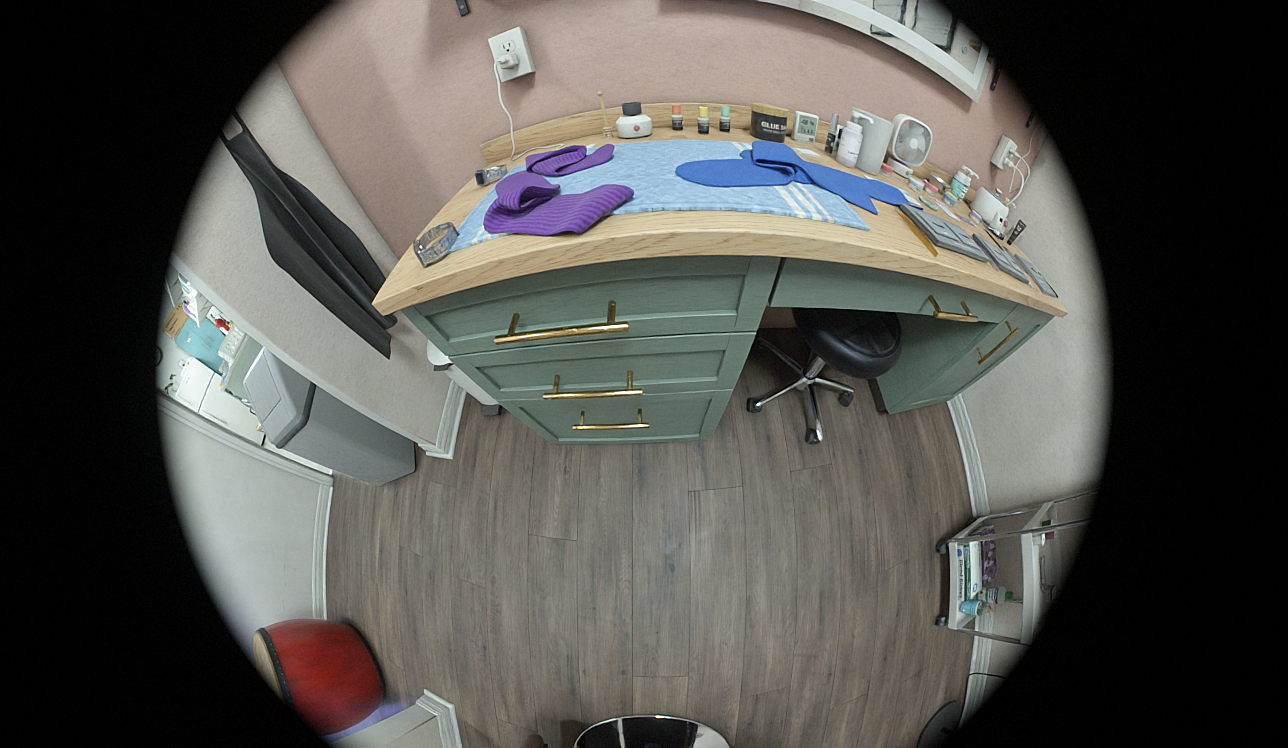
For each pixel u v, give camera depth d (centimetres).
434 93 28.9
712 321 35.5
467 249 25.6
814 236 20.3
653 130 43.3
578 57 29.9
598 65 32.0
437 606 65.2
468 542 80.1
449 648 55.4
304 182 23.9
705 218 22.2
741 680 46.8
